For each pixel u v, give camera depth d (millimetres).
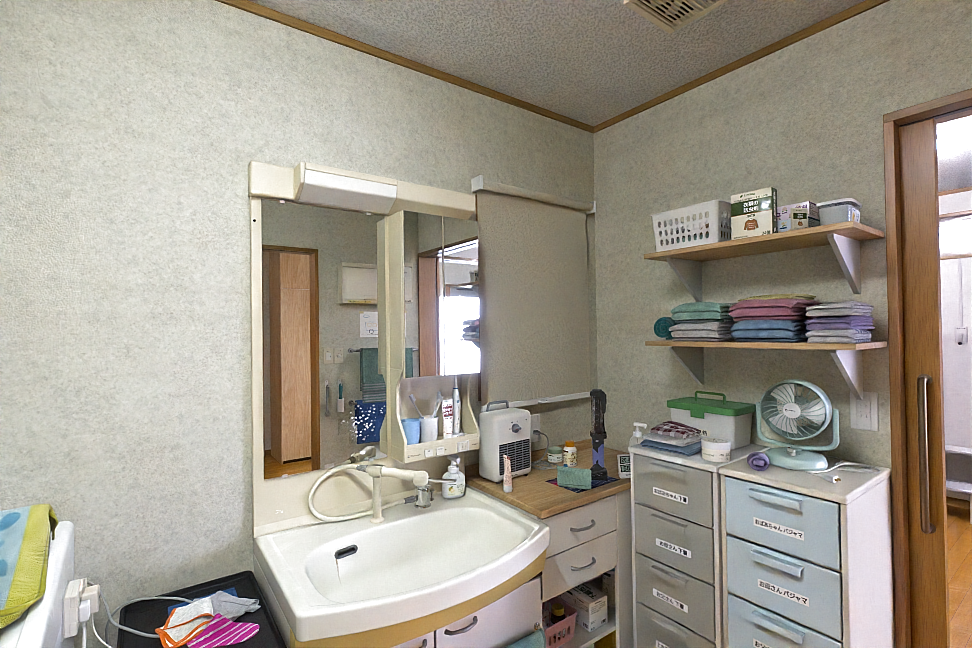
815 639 1243
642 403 2130
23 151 1130
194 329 1331
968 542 2944
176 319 1306
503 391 1955
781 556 1309
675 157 1992
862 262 1474
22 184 1128
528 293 2053
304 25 1515
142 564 1252
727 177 1815
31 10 1143
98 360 1206
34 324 1136
